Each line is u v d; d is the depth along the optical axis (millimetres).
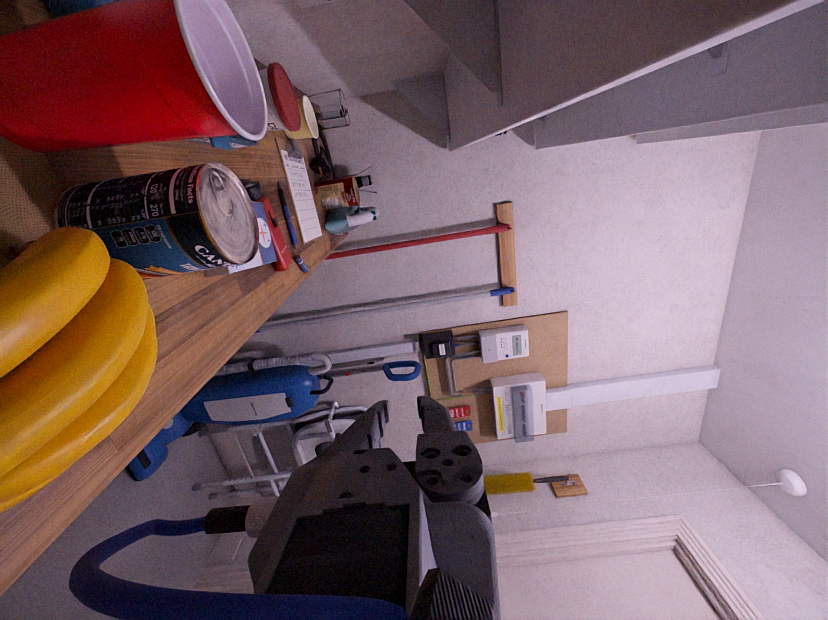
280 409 1278
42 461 173
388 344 1435
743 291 1310
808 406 1144
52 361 169
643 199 1239
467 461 98
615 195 1233
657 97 574
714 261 1329
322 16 542
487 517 84
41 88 206
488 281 1353
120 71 201
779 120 705
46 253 172
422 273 1338
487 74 455
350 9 535
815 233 1047
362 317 1408
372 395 1556
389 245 1240
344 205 942
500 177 1206
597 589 1235
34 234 238
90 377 176
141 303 215
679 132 961
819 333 1078
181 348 358
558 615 1185
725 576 1158
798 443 1195
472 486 91
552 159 1186
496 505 1529
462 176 1204
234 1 461
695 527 1324
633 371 1517
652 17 178
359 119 1135
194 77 201
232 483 1463
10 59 202
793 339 1157
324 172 1034
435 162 1186
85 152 286
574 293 1375
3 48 203
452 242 1293
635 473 1568
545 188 1222
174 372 343
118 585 55
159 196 250
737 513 1348
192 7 233
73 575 63
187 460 1468
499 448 1681
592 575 1277
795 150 1067
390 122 1139
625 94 653
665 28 171
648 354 1485
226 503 1670
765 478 1343
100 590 55
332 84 925
